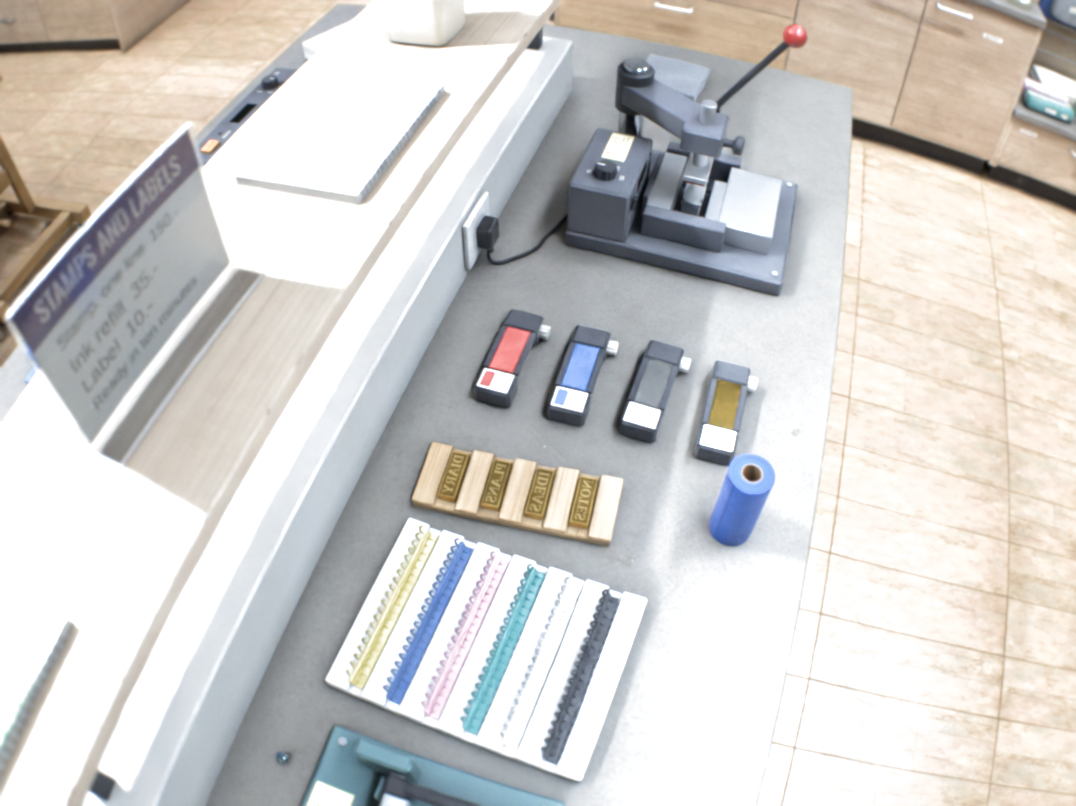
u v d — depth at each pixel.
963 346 2.348
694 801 0.773
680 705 0.835
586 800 0.775
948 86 2.606
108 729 0.467
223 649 0.744
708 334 1.140
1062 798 1.525
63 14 3.326
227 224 0.736
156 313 0.614
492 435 1.035
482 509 0.960
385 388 1.003
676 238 1.198
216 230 0.657
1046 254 2.640
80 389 0.549
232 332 0.655
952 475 2.070
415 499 0.960
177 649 0.740
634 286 1.192
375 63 0.909
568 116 1.452
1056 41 2.623
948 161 2.919
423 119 0.827
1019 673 1.728
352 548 0.940
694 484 0.997
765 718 0.825
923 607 1.846
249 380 0.625
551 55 1.376
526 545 0.946
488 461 0.993
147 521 0.549
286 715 0.819
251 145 0.813
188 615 0.762
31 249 2.467
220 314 0.667
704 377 1.094
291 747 0.798
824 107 1.510
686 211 1.231
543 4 1.005
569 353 1.076
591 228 1.198
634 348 1.122
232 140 0.820
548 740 0.796
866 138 2.989
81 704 0.465
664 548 0.946
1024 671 1.730
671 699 0.839
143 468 0.575
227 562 0.799
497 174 1.206
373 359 0.956
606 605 0.882
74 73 3.402
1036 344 2.366
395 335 0.989
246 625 0.779
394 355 1.003
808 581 1.893
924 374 2.277
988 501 2.020
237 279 0.691
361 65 0.907
